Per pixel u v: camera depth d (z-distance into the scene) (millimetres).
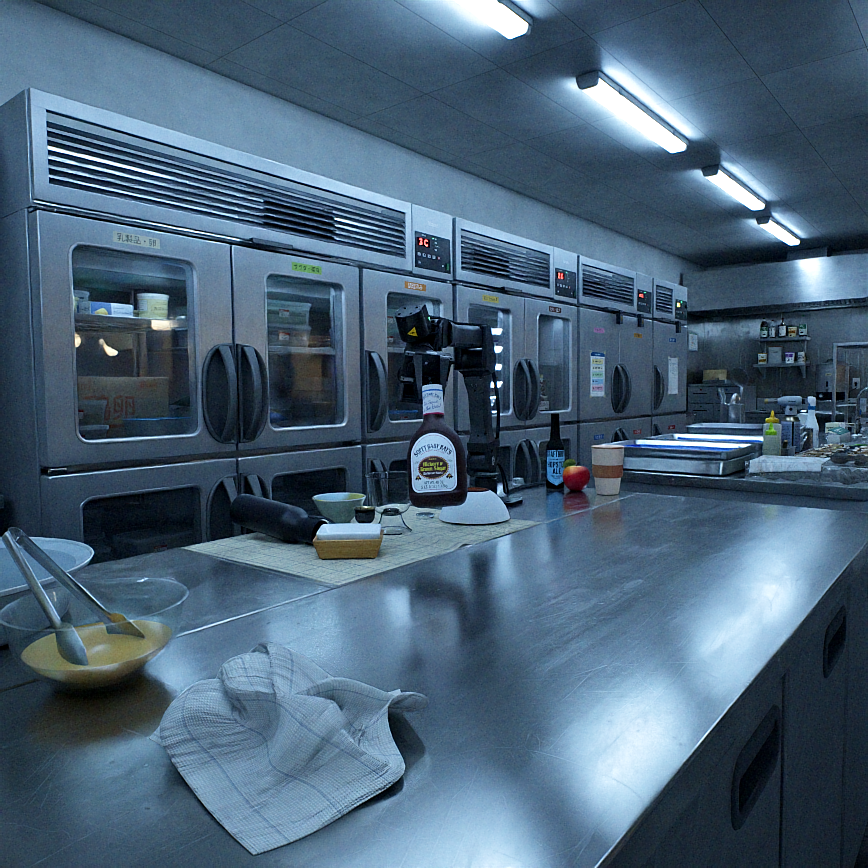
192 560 1250
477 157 4541
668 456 2436
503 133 4119
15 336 2055
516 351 3855
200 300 2324
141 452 2180
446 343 1578
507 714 646
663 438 3102
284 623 906
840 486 2081
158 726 631
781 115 3890
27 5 2658
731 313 8567
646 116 3782
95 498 2069
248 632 874
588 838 467
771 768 823
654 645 815
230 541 1400
